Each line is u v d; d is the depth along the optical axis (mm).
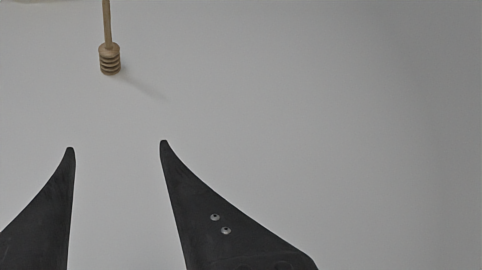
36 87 374
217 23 403
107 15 322
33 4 435
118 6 424
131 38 398
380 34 387
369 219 294
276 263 106
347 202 302
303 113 344
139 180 321
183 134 339
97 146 339
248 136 335
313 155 323
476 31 382
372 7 407
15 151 341
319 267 280
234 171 320
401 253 280
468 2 402
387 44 379
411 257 278
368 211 297
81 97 365
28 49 400
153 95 361
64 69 383
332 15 403
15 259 116
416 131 329
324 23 397
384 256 280
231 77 367
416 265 275
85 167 330
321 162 320
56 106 362
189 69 374
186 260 126
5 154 341
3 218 313
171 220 304
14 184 326
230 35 394
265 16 406
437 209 294
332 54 376
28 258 116
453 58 366
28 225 130
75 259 294
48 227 129
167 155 166
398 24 392
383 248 283
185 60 380
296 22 399
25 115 359
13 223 132
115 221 306
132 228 303
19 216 136
